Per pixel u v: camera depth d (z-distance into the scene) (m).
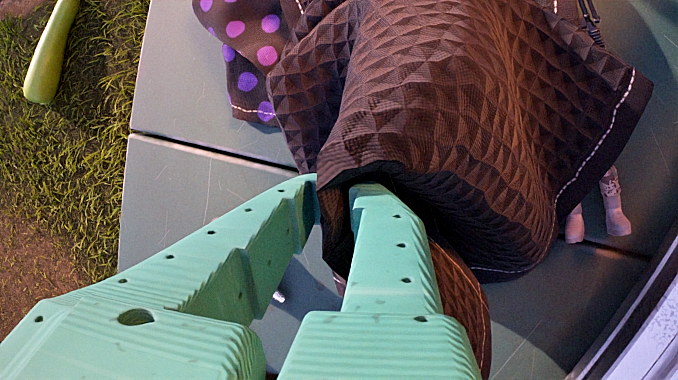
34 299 1.222
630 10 0.184
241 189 0.263
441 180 0.127
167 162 0.280
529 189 0.158
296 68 0.205
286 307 0.261
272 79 0.210
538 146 0.185
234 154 0.276
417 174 0.114
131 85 0.995
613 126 0.167
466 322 0.155
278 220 0.099
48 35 0.999
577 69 0.167
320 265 0.251
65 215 1.119
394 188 0.159
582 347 0.208
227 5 0.231
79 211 1.096
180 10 0.266
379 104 0.110
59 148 1.105
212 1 0.237
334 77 0.205
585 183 0.184
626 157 0.193
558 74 0.173
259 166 0.258
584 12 0.157
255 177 0.259
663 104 0.184
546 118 0.179
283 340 0.264
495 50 0.137
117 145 1.026
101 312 0.052
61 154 1.077
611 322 0.197
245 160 0.263
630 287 0.198
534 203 0.167
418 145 0.108
